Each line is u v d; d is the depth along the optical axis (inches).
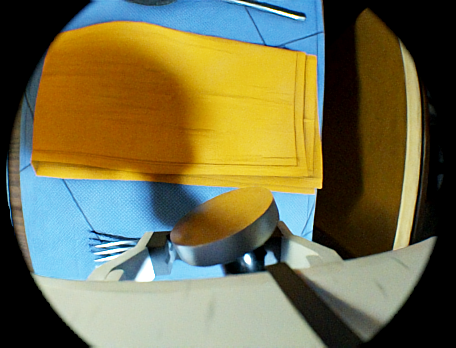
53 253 6.43
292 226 7.83
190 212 4.69
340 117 11.29
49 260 6.41
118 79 5.87
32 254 6.25
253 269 3.79
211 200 4.93
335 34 12.24
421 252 2.11
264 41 6.97
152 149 6.11
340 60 11.19
